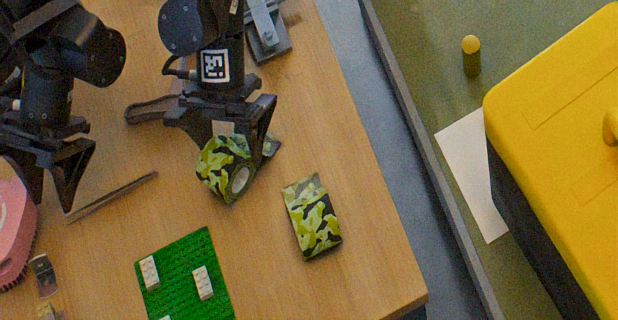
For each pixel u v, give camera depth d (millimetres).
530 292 1519
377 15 1719
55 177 1462
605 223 1350
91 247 1553
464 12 1719
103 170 1605
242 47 1499
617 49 1453
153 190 1590
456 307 2370
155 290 1523
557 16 1714
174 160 1611
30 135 1414
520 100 1426
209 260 1542
